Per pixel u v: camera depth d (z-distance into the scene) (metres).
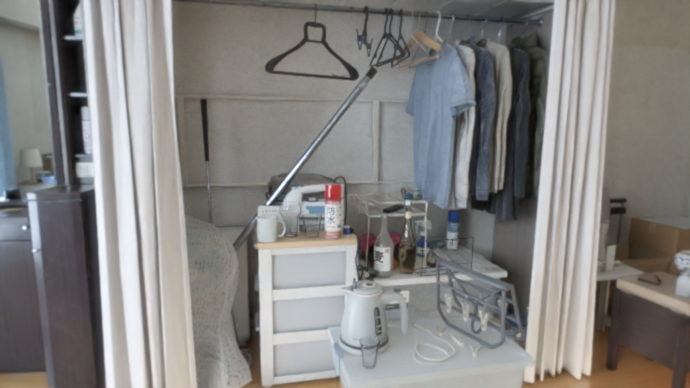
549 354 1.900
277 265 1.732
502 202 2.053
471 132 1.842
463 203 1.971
